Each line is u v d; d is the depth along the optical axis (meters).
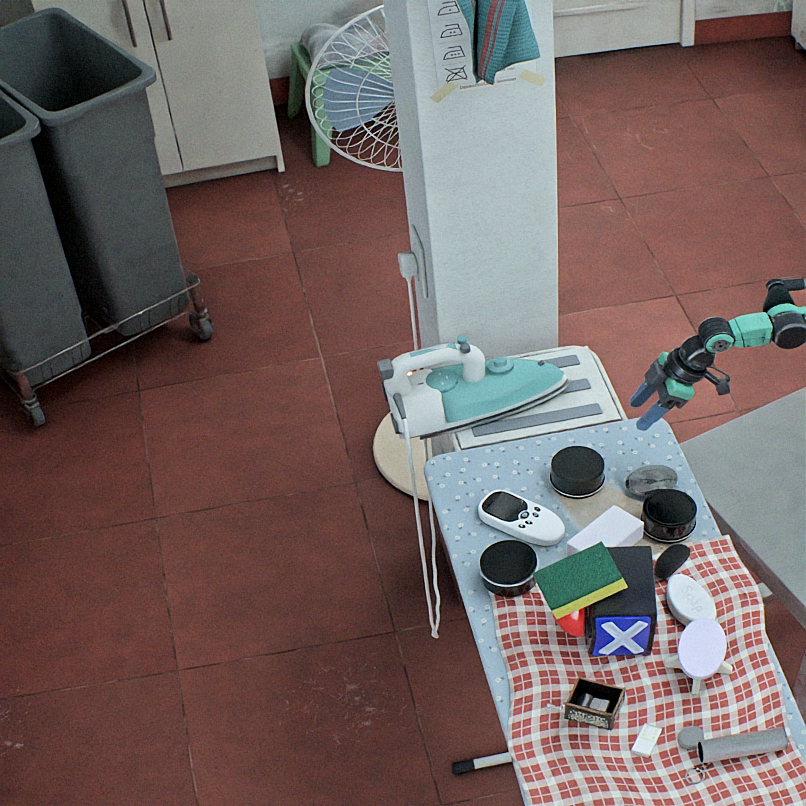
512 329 2.369
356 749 2.771
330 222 3.941
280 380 3.522
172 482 3.322
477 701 2.820
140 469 3.362
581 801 1.728
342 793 2.704
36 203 3.067
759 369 3.378
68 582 3.144
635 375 3.407
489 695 2.826
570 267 3.707
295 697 2.873
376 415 3.404
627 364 3.436
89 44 3.214
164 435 3.431
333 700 2.859
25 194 3.029
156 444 3.413
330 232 3.910
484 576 1.952
